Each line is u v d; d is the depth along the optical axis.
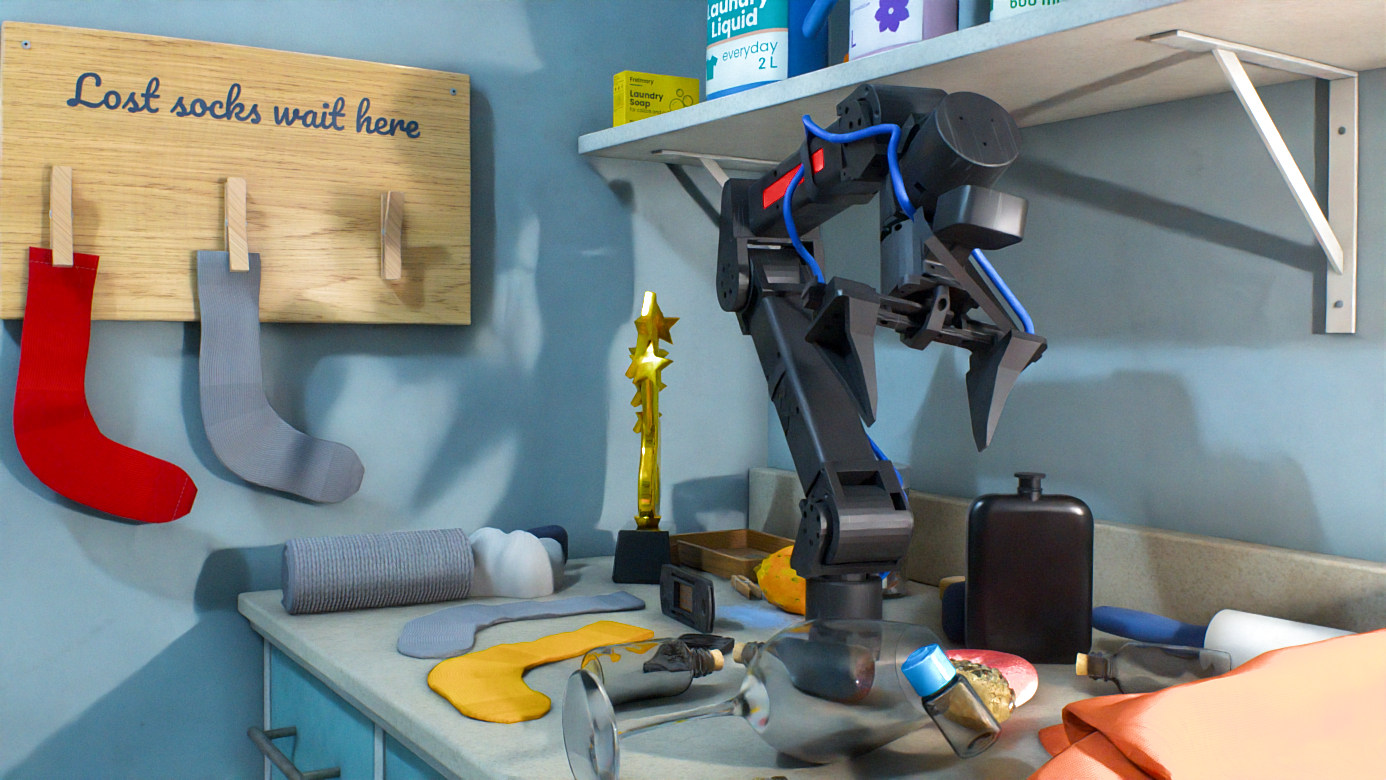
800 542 1.012
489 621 1.098
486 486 1.378
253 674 1.254
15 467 1.135
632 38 1.455
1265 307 1.017
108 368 1.174
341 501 1.294
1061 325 1.189
